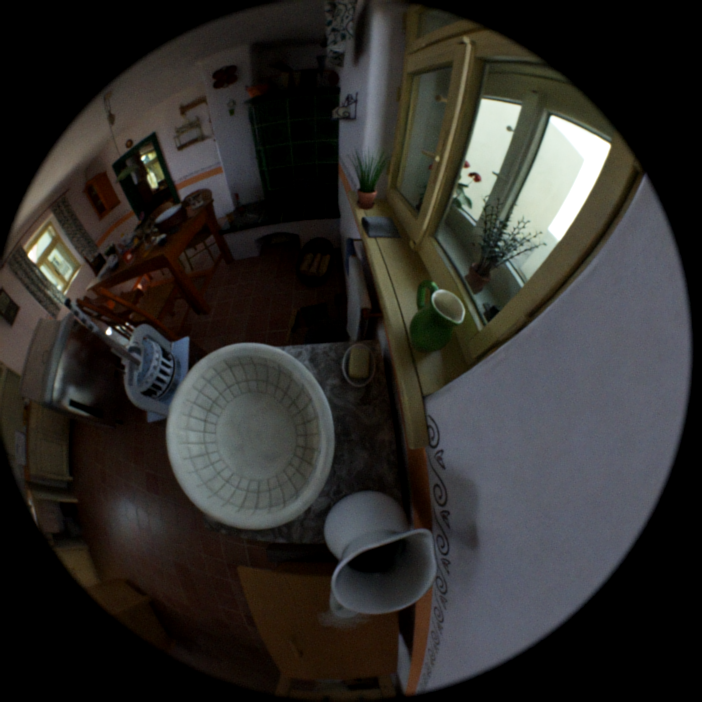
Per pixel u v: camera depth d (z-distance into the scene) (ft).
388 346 1.921
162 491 2.822
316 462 1.199
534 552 0.181
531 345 0.405
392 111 1.244
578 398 0.234
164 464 3.171
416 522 1.142
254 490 1.208
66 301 0.515
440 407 0.980
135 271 3.142
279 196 5.054
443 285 1.457
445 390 0.944
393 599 0.371
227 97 1.923
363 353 1.737
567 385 0.274
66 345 1.500
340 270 5.931
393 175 1.968
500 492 0.452
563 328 0.286
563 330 0.287
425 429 1.107
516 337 0.487
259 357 1.481
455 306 1.056
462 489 0.692
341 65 0.892
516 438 0.441
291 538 1.143
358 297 2.031
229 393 1.569
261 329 4.927
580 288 0.218
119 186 3.526
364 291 2.042
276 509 1.013
